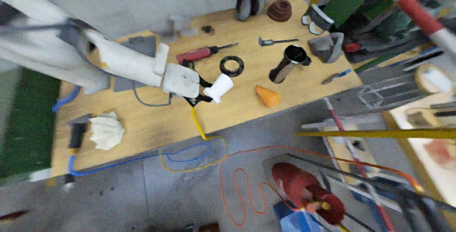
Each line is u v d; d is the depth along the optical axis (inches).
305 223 33.77
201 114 16.03
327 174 40.71
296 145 45.91
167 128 15.63
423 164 16.54
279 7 19.03
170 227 39.30
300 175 28.84
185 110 16.24
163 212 40.65
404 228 36.71
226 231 38.66
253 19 20.64
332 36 16.39
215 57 18.48
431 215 10.68
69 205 41.55
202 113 16.07
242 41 19.25
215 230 35.82
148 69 8.37
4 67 19.20
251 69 17.73
